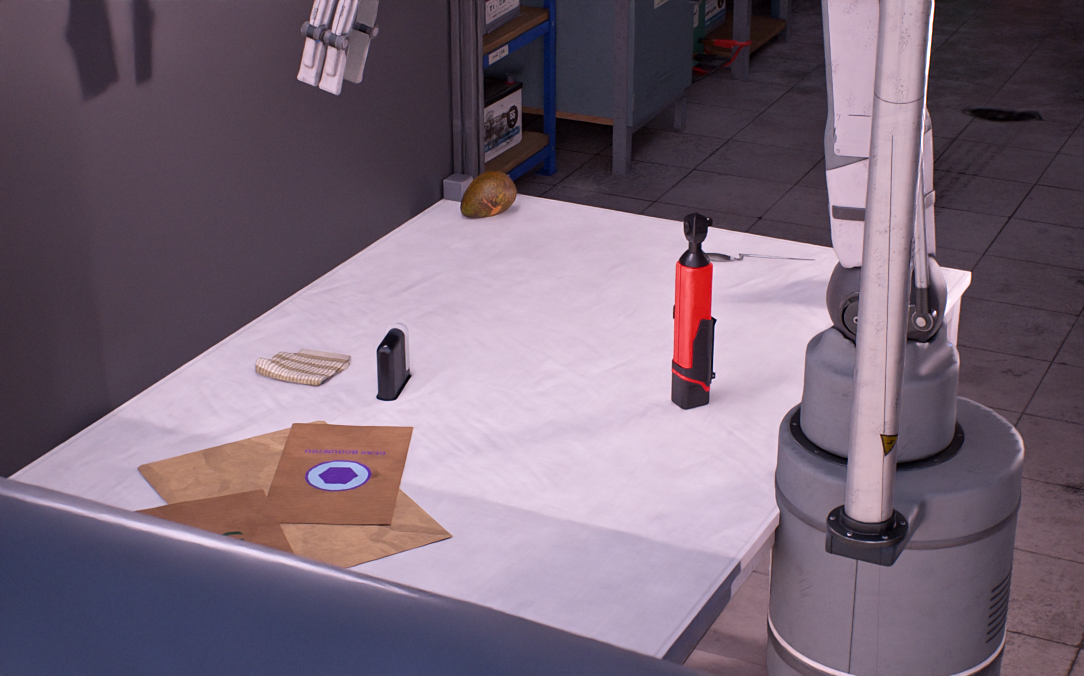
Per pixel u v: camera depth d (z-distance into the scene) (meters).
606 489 2.493
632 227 3.302
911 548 2.324
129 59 2.585
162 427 2.650
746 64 6.388
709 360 2.677
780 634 2.489
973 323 4.695
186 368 2.815
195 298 2.819
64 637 0.871
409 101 3.259
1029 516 3.868
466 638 0.840
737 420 2.664
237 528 2.403
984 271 4.981
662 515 2.433
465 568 2.322
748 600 3.595
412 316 2.976
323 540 2.379
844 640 2.400
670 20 5.675
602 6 5.456
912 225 2.072
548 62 5.527
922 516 2.296
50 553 0.904
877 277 2.089
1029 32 6.922
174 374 2.797
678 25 5.739
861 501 2.199
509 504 2.459
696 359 2.664
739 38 6.388
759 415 2.677
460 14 3.327
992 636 2.435
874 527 2.205
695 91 6.324
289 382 2.773
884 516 2.208
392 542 2.374
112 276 2.638
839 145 2.272
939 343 2.375
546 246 3.227
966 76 6.460
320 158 3.047
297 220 3.021
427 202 3.379
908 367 2.321
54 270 2.529
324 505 2.453
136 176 2.644
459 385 2.763
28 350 2.512
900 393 2.155
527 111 5.681
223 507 2.449
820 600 2.402
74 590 0.886
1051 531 3.816
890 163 2.035
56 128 2.481
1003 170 5.650
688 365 2.665
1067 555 3.735
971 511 2.321
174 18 2.654
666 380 2.775
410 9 3.207
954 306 3.110
